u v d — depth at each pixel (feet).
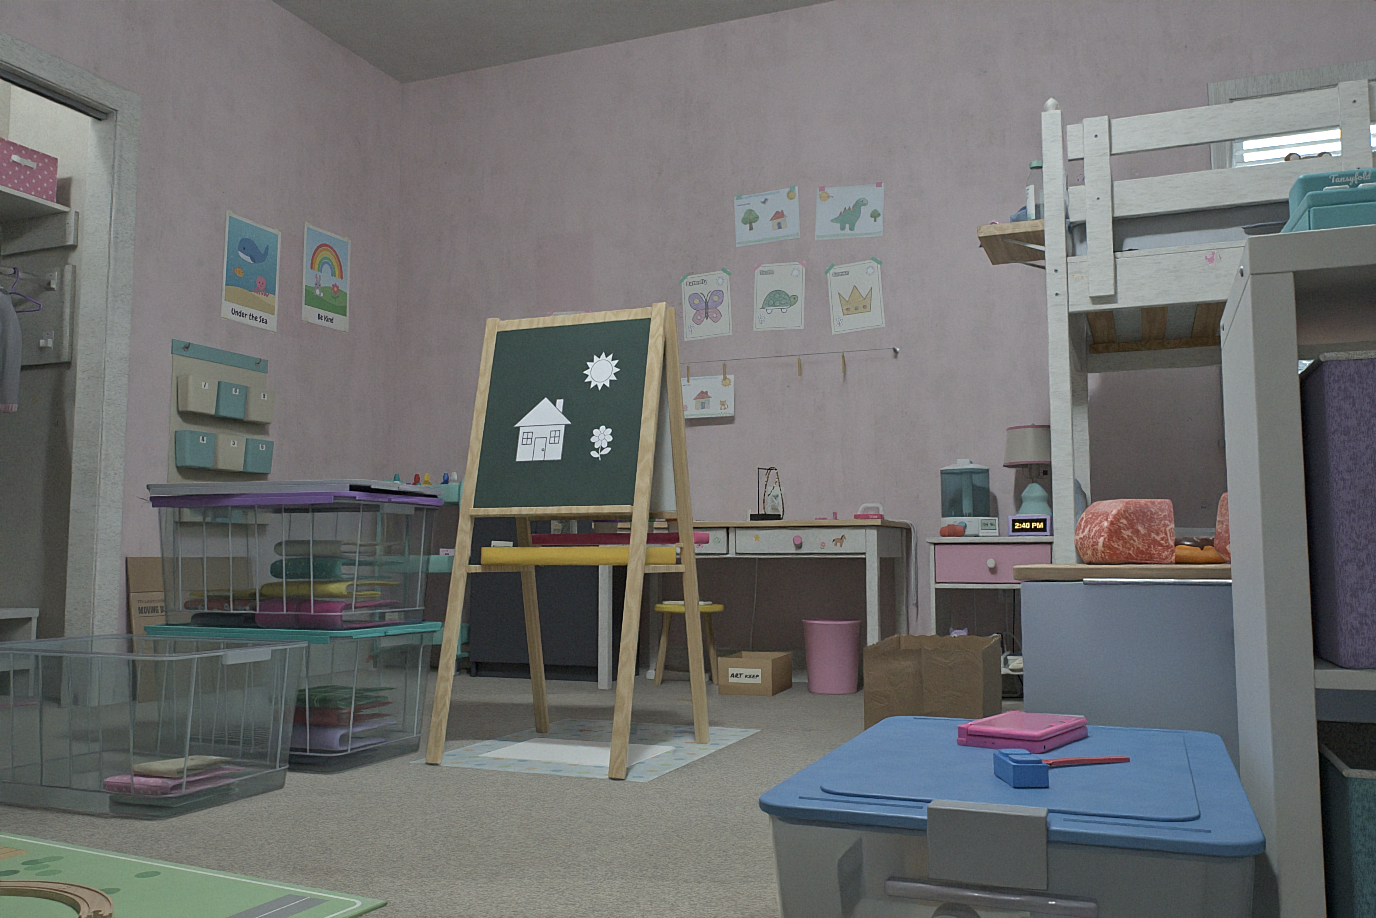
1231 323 3.925
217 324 14.081
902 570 13.974
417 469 17.113
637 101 16.207
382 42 16.411
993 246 10.958
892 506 14.319
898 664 5.315
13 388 12.402
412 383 17.281
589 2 15.234
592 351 9.245
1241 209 8.931
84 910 4.955
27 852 6.044
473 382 16.863
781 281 15.136
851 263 14.788
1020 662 5.622
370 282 16.929
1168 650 4.700
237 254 14.426
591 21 15.773
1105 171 9.119
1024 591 4.938
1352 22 12.794
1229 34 13.277
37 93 12.093
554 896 5.319
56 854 6.002
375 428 16.919
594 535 10.007
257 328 14.719
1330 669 3.103
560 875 5.672
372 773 8.369
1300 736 3.094
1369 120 8.432
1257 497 3.244
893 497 14.324
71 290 13.434
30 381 13.640
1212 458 12.964
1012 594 13.656
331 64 16.273
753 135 15.476
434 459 17.011
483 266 16.969
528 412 9.306
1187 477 13.047
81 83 12.330
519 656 14.877
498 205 16.959
